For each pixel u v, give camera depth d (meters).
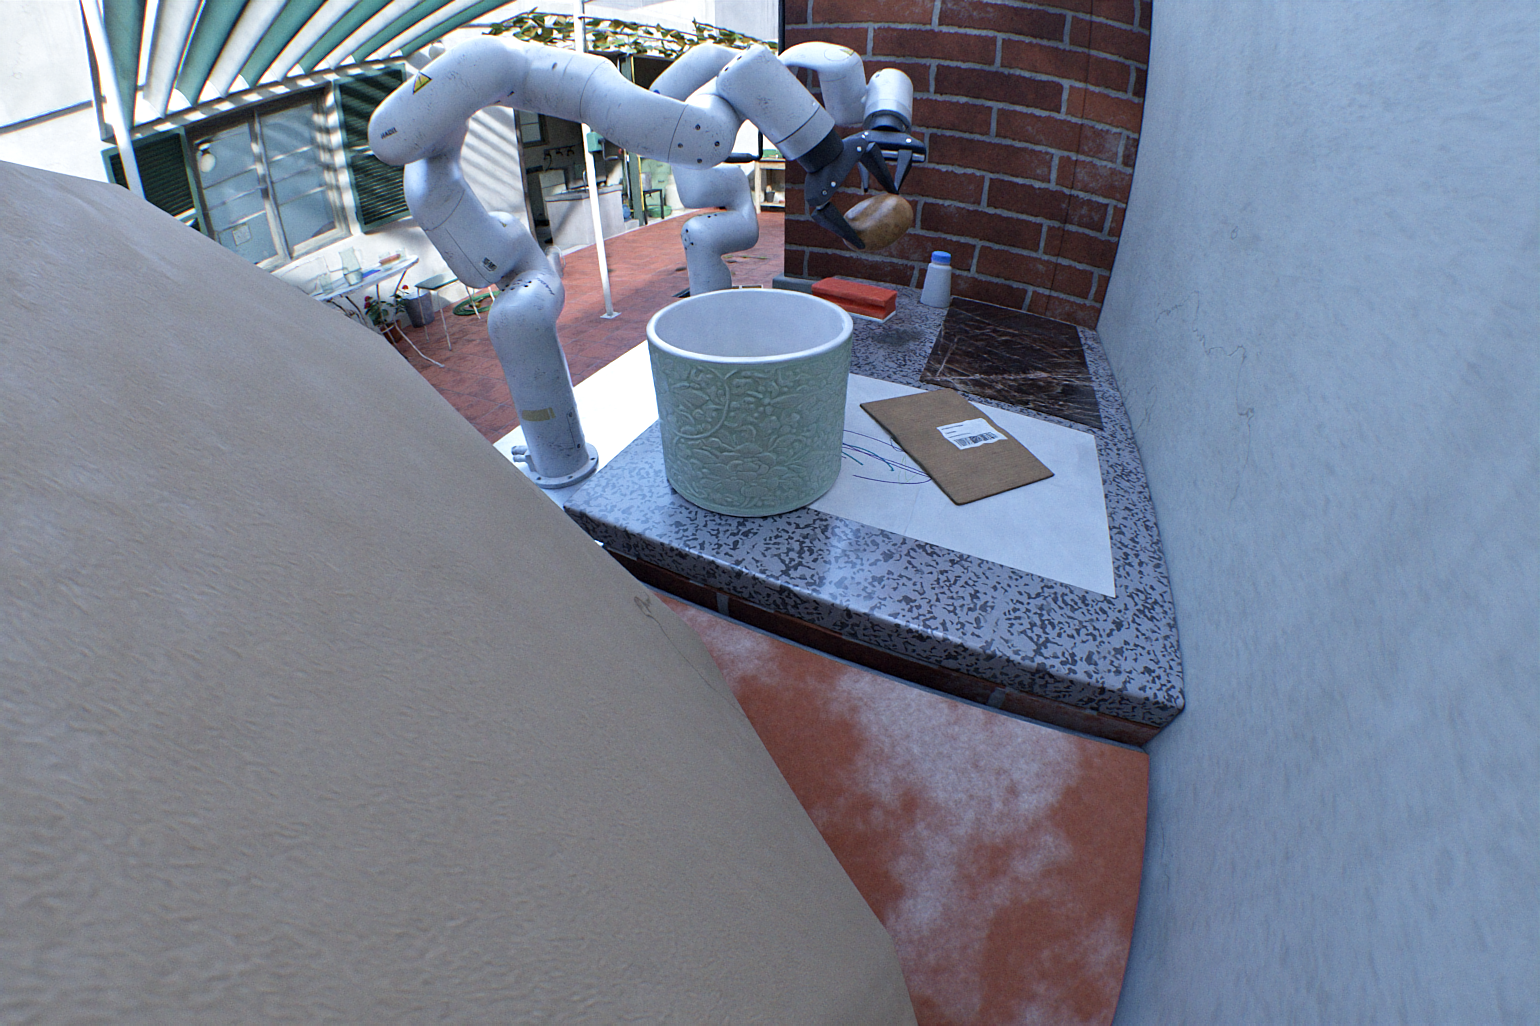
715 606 0.481
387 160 0.394
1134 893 0.223
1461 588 0.077
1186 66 0.400
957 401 0.643
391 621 0.061
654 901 0.062
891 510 0.487
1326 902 0.087
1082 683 0.335
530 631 0.092
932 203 0.942
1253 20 0.205
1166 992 0.149
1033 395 0.671
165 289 0.051
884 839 0.283
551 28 2.910
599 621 0.131
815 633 0.437
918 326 0.866
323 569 0.057
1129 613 0.377
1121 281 0.776
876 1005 0.091
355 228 2.871
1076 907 0.227
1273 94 0.216
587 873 0.055
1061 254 0.882
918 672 0.410
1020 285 0.964
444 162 0.483
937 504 0.493
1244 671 0.244
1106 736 0.357
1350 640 0.147
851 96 0.657
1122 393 0.695
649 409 0.951
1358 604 0.148
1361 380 0.165
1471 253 0.065
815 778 0.319
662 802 0.089
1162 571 0.411
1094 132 0.701
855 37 0.776
